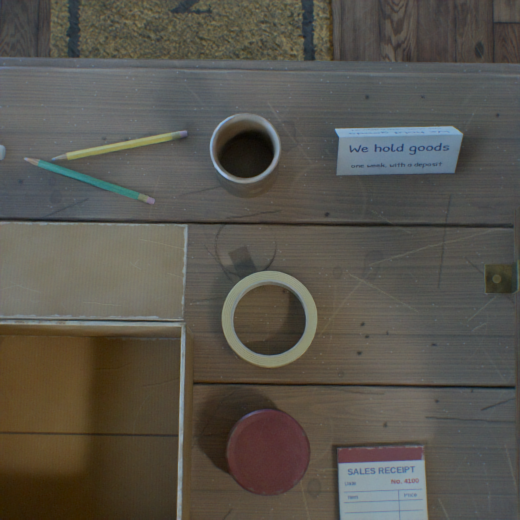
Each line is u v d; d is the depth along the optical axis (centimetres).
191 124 133.3
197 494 127.8
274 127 133.1
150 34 229.2
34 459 128.1
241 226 131.7
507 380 129.2
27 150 133.0
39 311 117.3
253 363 127.2
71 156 132.2
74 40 229.2
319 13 229.6
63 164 132.8
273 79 133.9
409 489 126.9
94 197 132.2
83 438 128.3
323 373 129.5
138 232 121.2
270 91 133.7
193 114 133.4
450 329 130.0
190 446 126.5
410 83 133.7
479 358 129.6
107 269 119.3
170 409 128.7
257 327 130.2
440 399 129.0
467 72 133.9
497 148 132.6
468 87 133.6
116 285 118.5
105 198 132.2
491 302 130.4
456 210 131.7
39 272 119.2
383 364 129.6
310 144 132.8
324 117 133.2
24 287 118.5
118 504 127.4
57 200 132.2
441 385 129.4
